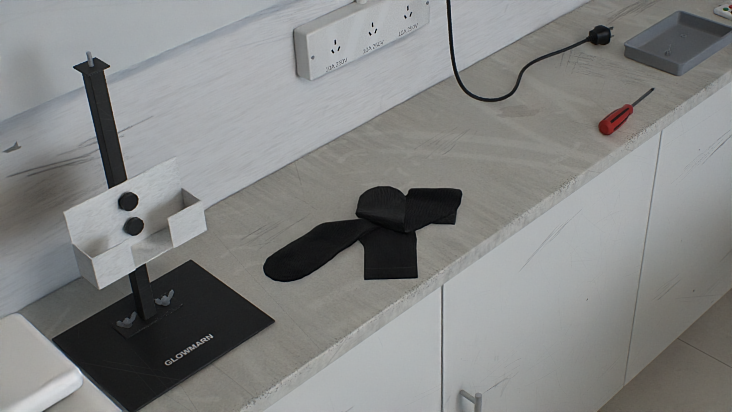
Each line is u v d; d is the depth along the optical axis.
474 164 1.744
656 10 2.196
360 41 1.722
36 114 1.377
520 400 1.924
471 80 1.980
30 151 1.393
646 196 1.957
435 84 1.978
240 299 1.471
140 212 1.347
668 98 1.895
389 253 1.551
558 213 1.731
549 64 2.020
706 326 2.547
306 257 1.552
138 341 1.409
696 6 2.204
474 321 1.675
